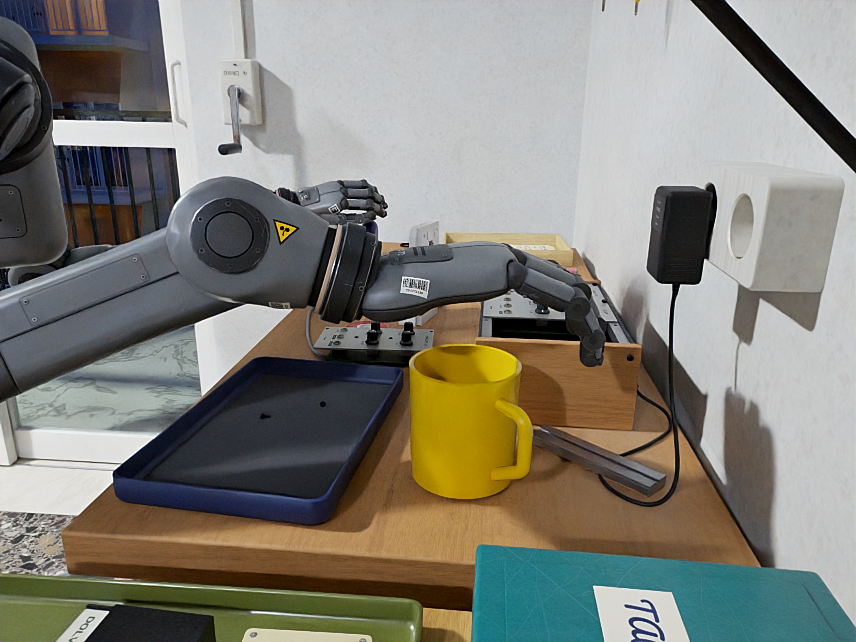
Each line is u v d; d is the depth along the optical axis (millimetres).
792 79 243
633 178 889
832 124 246
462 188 1507
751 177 385
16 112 546
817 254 368
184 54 1502
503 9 1385
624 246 928
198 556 423
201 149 1544
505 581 277
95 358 435
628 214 910
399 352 731
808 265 370
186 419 545
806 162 400
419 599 415
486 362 504
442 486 461
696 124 621
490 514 450
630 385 556
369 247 399
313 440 538
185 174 1641
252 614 354
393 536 426
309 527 434
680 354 639
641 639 248
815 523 373
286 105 1492
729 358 511
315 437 543
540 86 1423
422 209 1532
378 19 1417
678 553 413
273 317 1656
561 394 565
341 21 1426
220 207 369
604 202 1110
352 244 392
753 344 466
